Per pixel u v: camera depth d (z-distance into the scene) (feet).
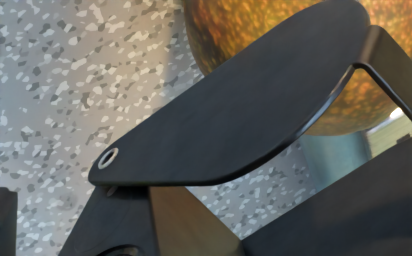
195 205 0.522
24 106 1.133
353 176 0.521
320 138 1.212
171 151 0.471
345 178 0.525
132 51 1.148
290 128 0.407
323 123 0.963
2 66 1.084
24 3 1.045
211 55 0.961
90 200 0.518
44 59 1.102
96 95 1.167
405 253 0.451
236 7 0.912
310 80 0.423
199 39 0.969
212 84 0.491
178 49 1.176
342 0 0.455
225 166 0.424
